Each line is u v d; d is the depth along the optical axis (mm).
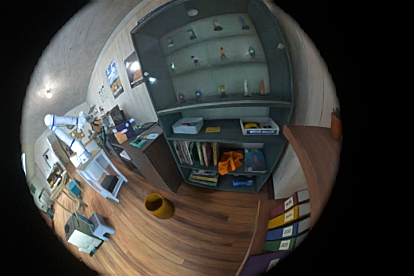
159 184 898
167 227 602
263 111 499
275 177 517
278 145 349
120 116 1048
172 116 735
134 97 1045
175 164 914
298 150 89
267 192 556
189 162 798
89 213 635
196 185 981
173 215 717
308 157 53
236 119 633
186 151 701
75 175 1712
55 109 824
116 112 1063
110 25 324
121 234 483
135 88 954
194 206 763
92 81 1402
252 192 642
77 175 1692
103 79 1151
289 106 207
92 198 939
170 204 742
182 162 830
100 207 796
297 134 108
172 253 340
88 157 773
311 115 125
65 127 1712
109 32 441
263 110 496
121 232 508
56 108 849
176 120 785
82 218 298
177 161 803
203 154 708
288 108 226
